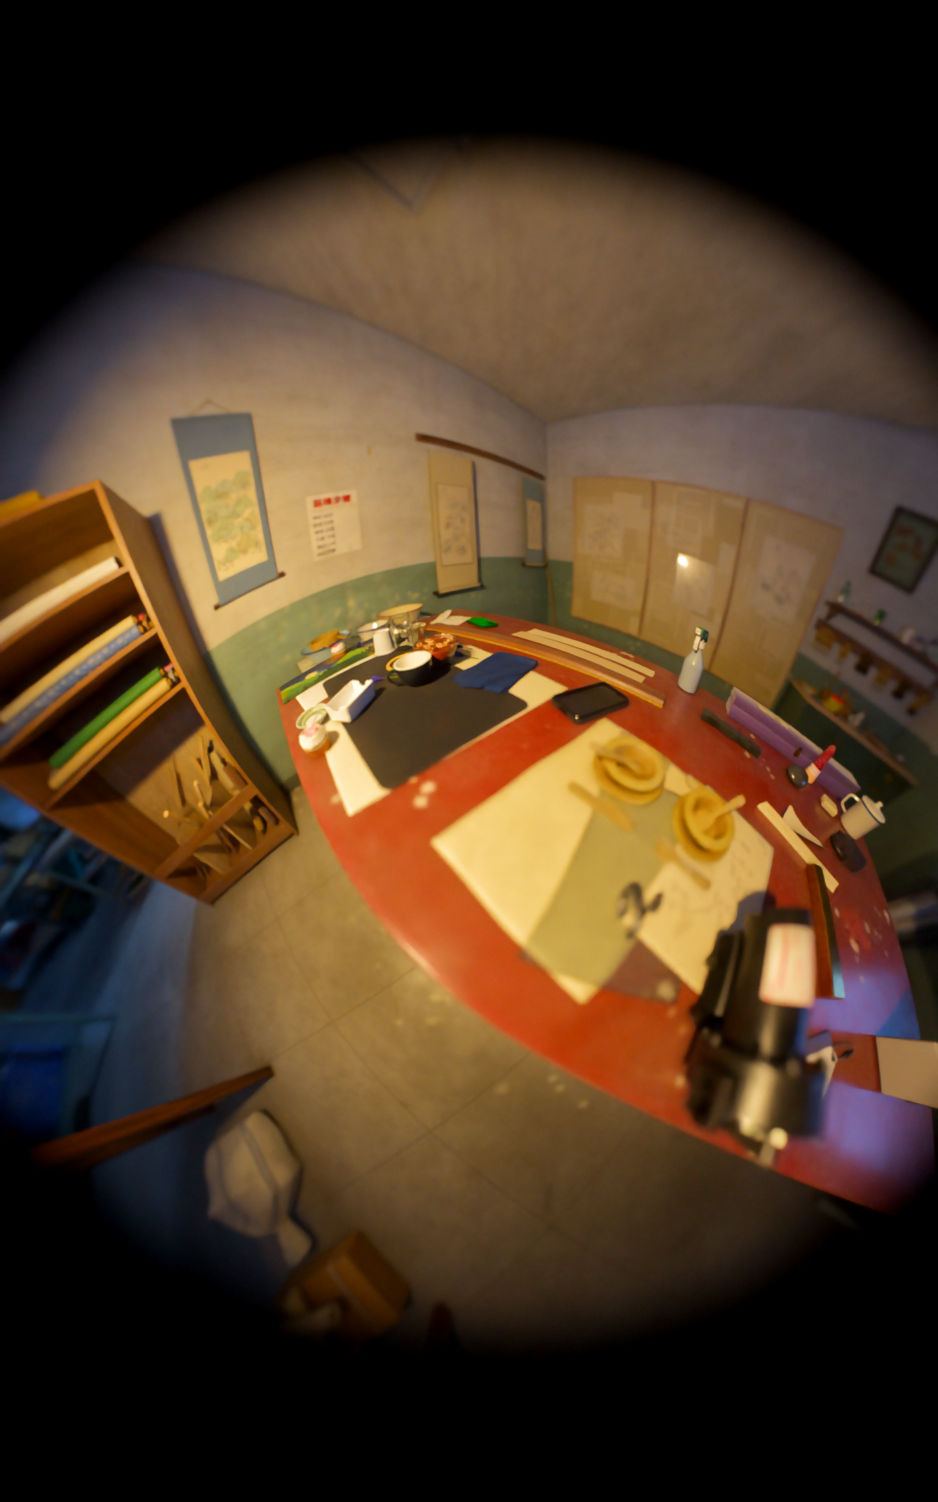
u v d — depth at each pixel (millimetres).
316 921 790
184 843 502
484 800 356
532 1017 144
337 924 802
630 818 306
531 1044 118
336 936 756
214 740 773
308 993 506
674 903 210
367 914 863
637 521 1208
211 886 645
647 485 884
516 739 444
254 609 708
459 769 399
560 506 1583
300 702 607
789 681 916
